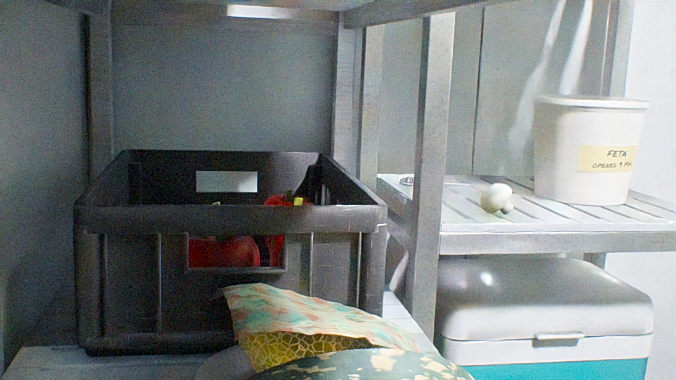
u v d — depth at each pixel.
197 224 0.656
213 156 1.034
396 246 1.284
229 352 0.657
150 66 1.147
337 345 0.547
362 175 1.170
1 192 0.680
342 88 1.167
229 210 0.659
